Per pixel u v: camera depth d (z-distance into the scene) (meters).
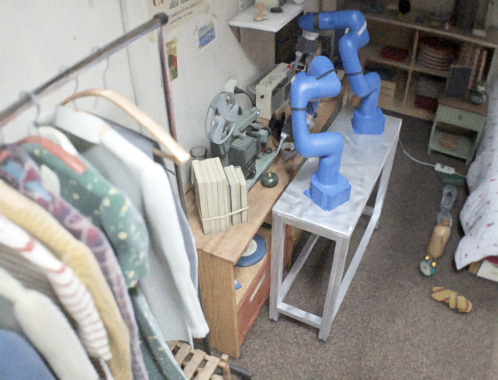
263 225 2.089
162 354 1.052
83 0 1.066
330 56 2.788
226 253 1.552
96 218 0.767
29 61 0.972
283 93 2.243
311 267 2.406
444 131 3.259
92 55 0.800
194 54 1.647
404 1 3.190
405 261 2.415
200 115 1.827
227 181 1.555
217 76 1.863
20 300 0.561
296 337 2.075
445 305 2.172
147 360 1.104
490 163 2.466
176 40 1.509
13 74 0.940
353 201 1.691
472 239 2.149
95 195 0.728
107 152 0.805
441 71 3.292
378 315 2.152
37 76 1.009
